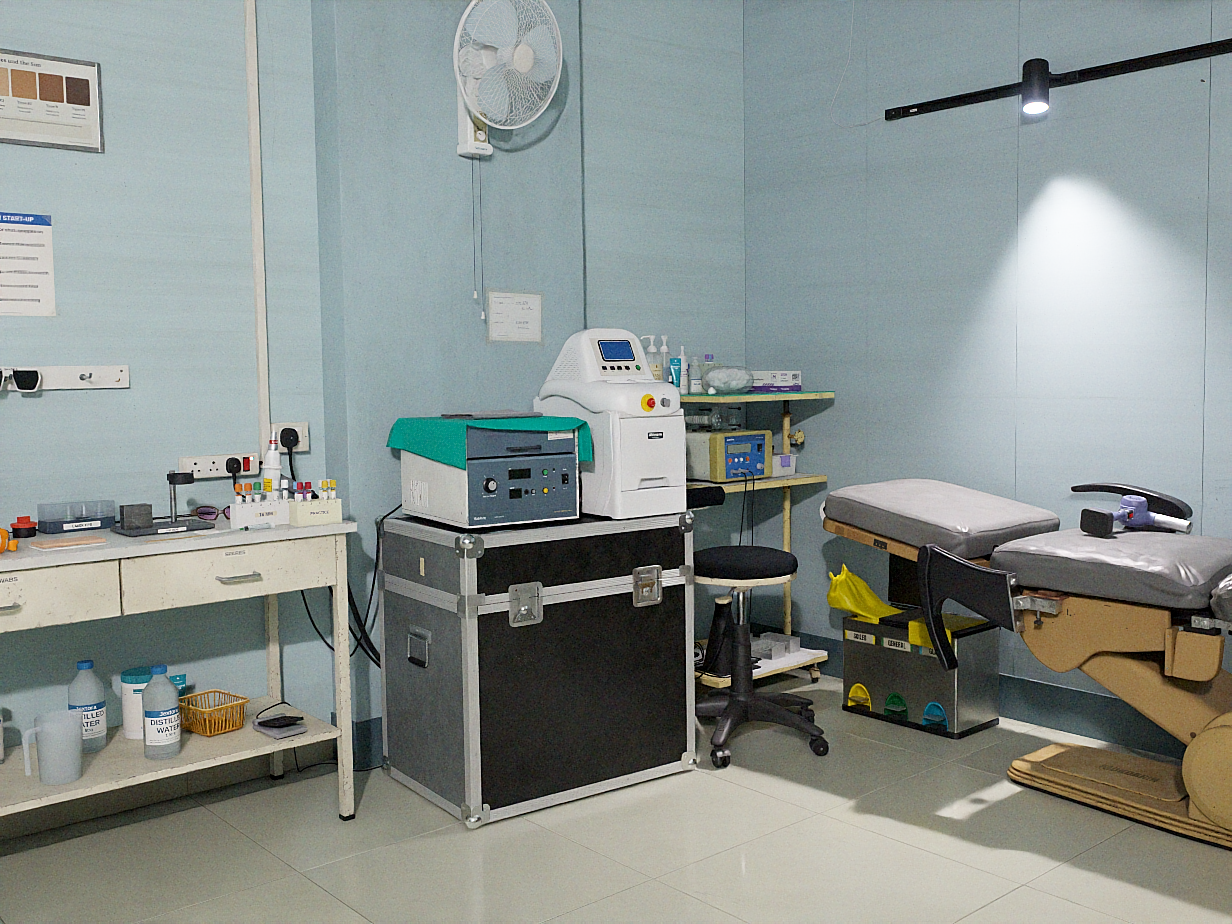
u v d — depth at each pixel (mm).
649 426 3363
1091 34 3667
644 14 4402
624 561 3353
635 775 3410
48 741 3097
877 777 3461
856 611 4071
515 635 3155
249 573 2973
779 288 4677
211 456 3372
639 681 3404
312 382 3602
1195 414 3493
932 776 3462
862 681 4061
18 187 3050
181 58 3305
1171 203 3512
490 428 3148
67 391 3148
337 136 3467
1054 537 3280
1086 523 3295
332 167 3500
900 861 2878
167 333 3312
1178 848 2930
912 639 3865
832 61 4420
